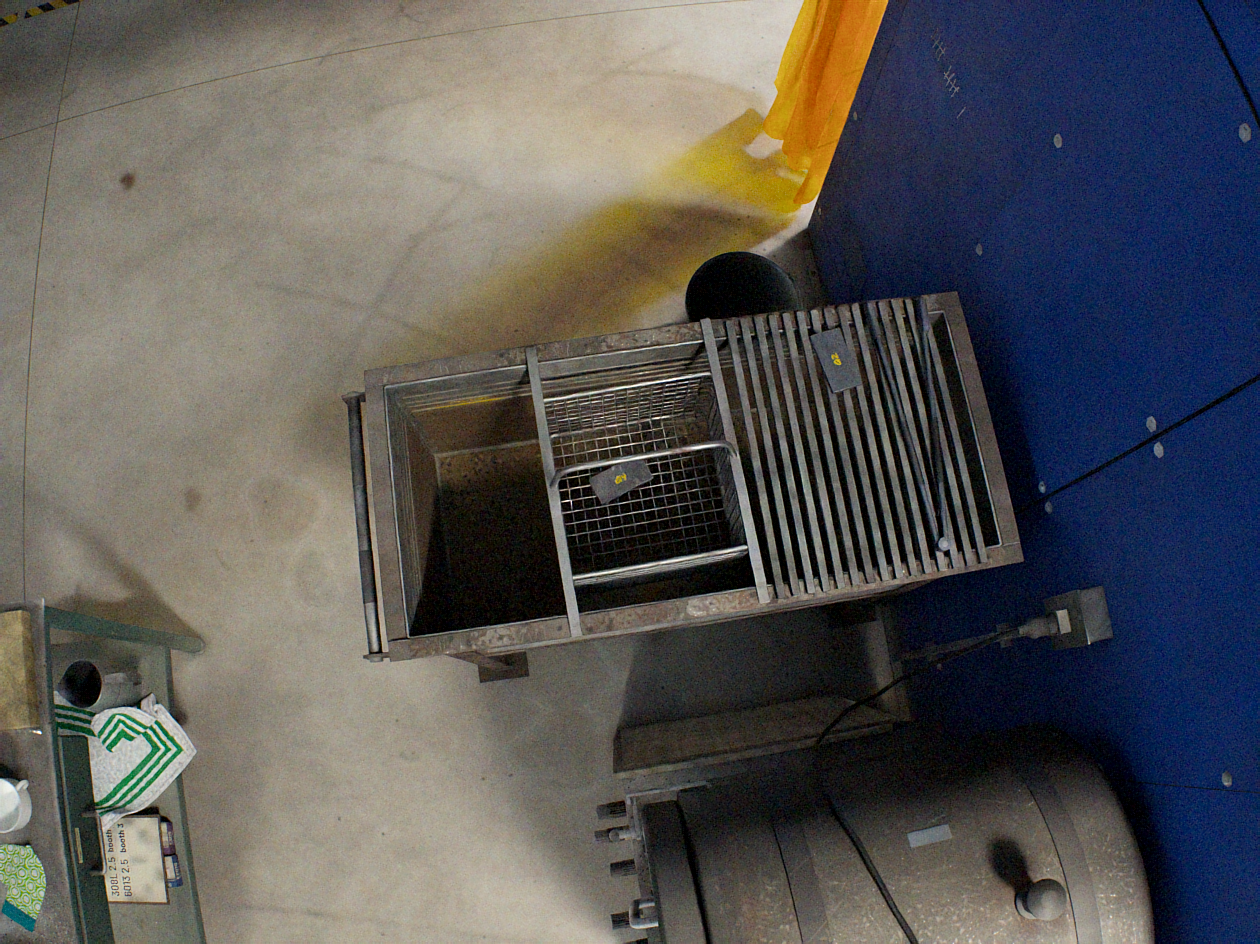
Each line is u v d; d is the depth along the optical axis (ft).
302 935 7.219
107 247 8.757
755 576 4.528
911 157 5.986
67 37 9.477
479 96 9.239
